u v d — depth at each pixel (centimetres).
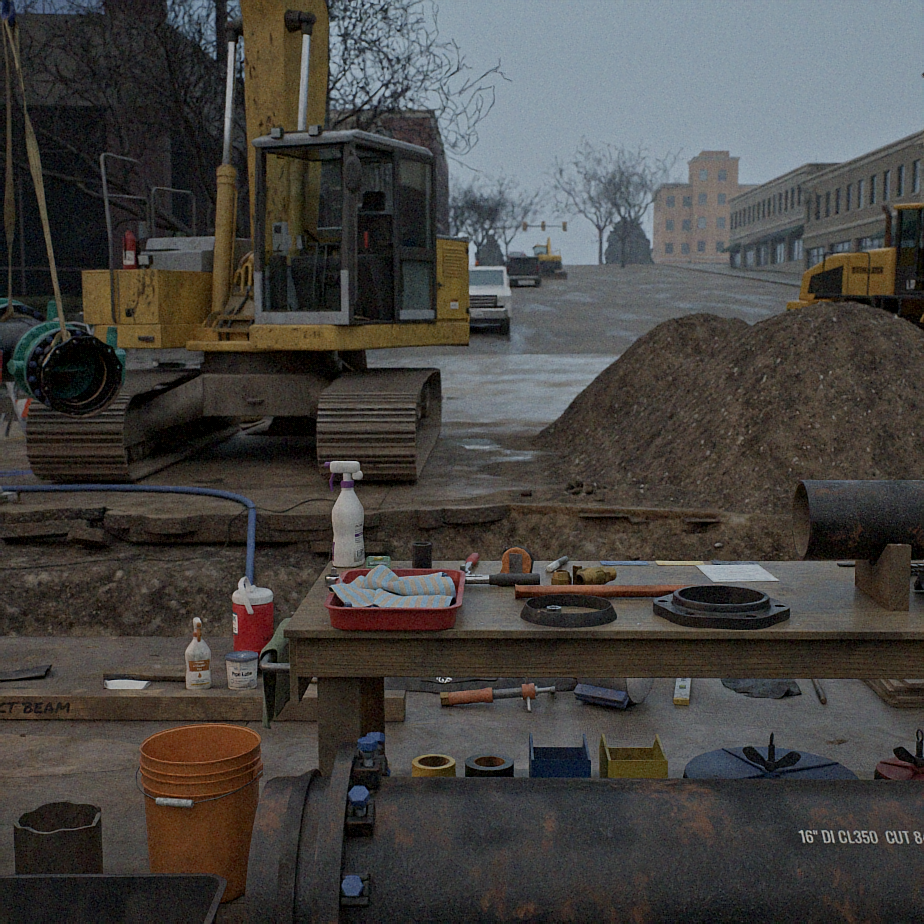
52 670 519.1
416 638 257.8
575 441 1332.2
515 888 215.5
